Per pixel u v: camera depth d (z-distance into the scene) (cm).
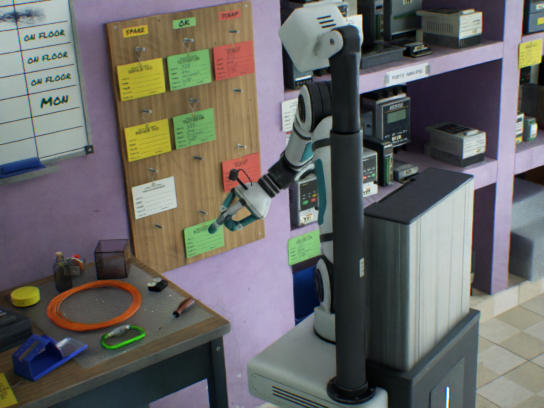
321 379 158.0
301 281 332.0
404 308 148.1
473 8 315.1
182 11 225.4
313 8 132.9
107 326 196.2
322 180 168.3
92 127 221.1
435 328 159.0
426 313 154.4
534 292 362.7
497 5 305.9
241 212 255.3
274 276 273.0
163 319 199.4
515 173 333.4
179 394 263.1
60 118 213.7
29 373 176.9
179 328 195.1
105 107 221.7
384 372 153.4
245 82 243.2
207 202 246.9
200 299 257.8
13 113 206.2
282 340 171.5
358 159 136.1
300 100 171.7
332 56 131.4
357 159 135.9
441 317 160.4
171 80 228.0
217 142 243.2
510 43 310.4
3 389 175.4
